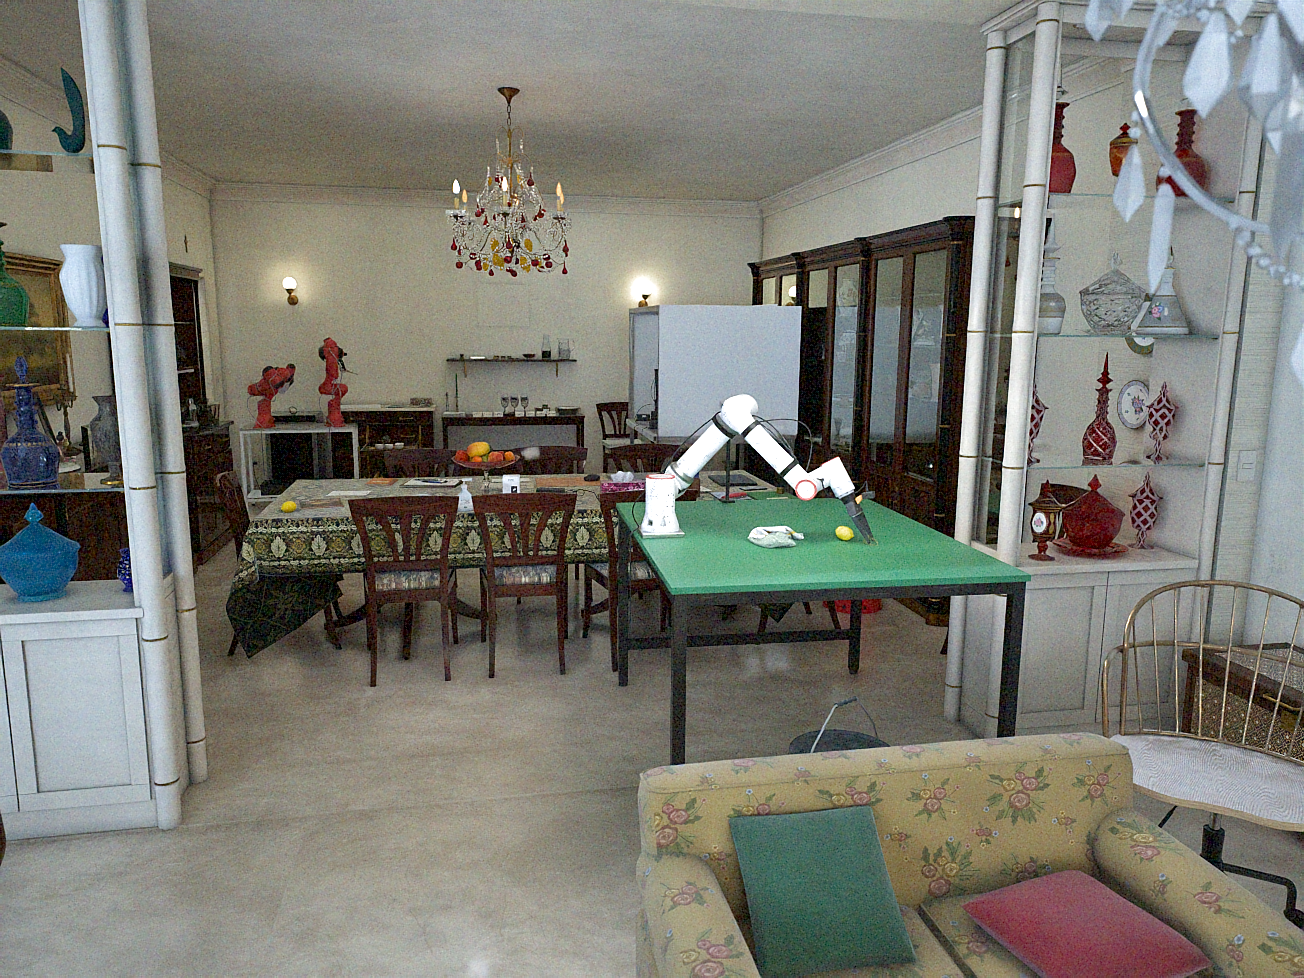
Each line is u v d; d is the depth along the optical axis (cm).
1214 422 368.1
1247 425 369.2
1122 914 190.5
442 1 387.9
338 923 265.5
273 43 448.4
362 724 397.4
